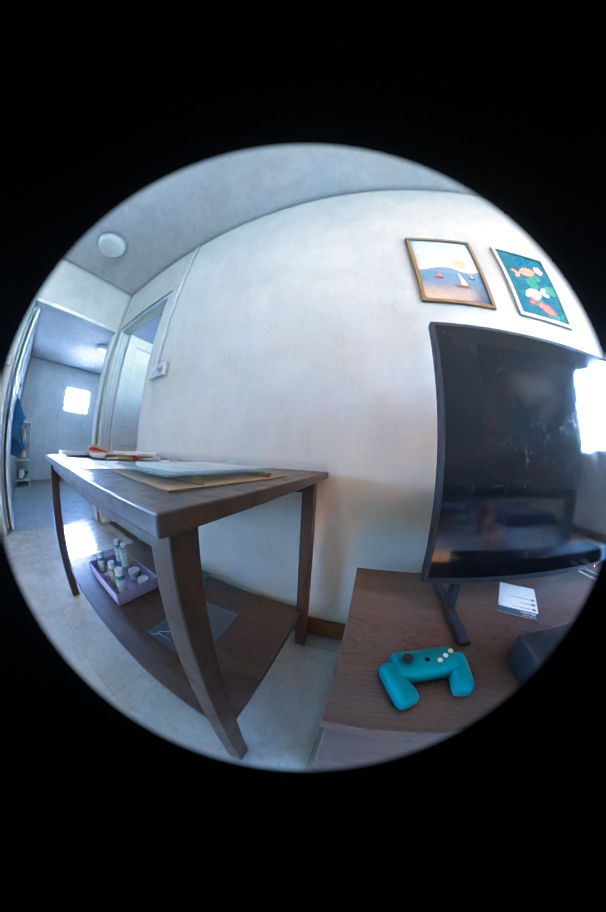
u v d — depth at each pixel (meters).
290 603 0.747
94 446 0.576
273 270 0.812
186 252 1.104
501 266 0.437
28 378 1.662
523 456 0.273
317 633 0.693
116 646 0.389
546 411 0.250
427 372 0.601
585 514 0.199
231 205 0.745
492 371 0.295
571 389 0.218
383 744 0.105
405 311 0.619
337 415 0.702
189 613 0.166
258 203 0.760
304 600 0.634
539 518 0.253
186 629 0.158
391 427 0.643
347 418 0.691
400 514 0.627
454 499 0.323
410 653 0.204
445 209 0.494
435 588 0.397
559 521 0.231
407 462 0.625
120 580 0.497
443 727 0.084
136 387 1.720
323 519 0.711
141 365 1.727
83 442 3.115
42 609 0.316
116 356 1.436
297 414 0.750
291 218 0.797
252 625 0.541
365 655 0.236
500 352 0.285
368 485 0.665
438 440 0.347
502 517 0.286
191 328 0.981
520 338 0.263
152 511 0.122
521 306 0.438
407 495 0.622
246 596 0.699
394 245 0.614
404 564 0.614
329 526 0.704
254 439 0.807
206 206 0.710
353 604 0.379
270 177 0.560
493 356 0.292
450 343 0.323
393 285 0.628
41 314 0.978
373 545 0.652
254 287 0.843
